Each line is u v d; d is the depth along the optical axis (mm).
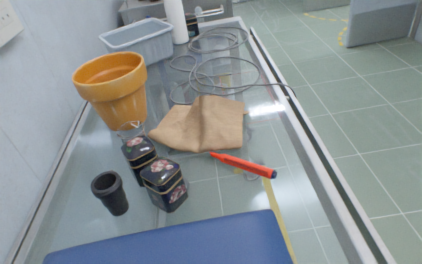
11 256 429
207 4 1293
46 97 681
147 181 404
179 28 919
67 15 863
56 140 693
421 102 1884
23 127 580
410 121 1760
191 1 1282
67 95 783
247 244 335
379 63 2342
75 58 870
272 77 699
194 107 586
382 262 357
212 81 717
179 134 555
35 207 500
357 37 2575
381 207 1340
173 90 716
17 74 589
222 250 331
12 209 513
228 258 322
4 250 480
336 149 1670
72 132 670
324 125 1849
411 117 1786
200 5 1294
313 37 2922
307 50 2714
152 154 455
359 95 2044
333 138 1745
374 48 2553
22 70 608
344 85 2169
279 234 365
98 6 1153
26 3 663
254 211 387
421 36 2494
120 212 434
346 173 1524
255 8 3937
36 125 624
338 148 1674
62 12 834
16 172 539
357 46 2630
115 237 376
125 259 339
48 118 675
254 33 973
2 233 482
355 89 2108
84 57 937
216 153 501
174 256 333
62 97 755
